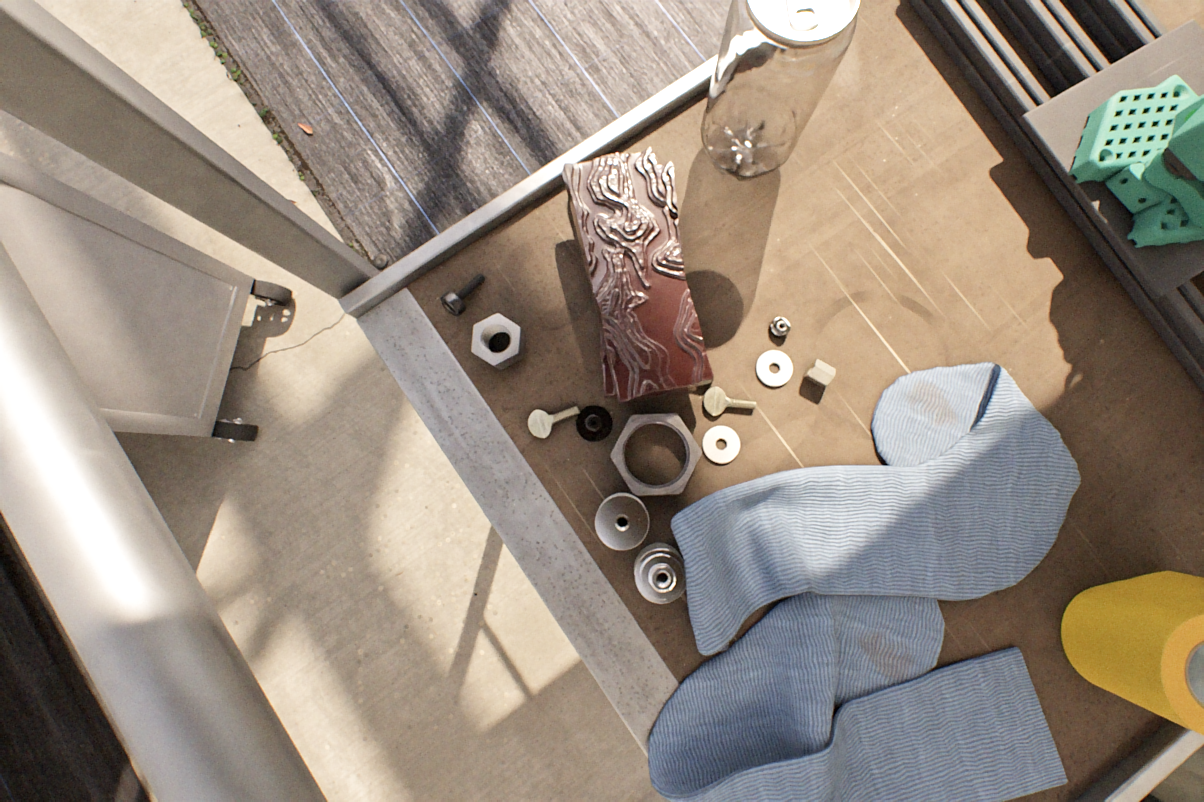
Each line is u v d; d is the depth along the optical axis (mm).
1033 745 288
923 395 315
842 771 280
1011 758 287
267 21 1138
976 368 318
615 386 287
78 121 161
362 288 316
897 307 328
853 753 285
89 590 73
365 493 995
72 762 923
